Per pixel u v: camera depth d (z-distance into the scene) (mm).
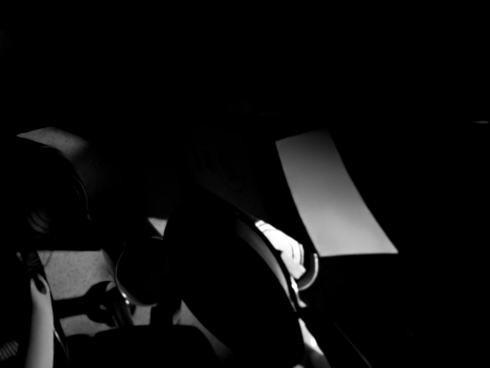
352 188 261
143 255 379
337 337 169
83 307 403
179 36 1378
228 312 176
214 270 182
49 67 1276
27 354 184
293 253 329
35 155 349
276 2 970
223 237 185
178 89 375
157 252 359
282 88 441
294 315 167
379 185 468
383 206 469
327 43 451
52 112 353
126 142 402
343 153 460
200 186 416
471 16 427
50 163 300
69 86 1297
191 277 186
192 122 366
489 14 426
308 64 445
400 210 472
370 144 464
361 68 456
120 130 400
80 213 287
